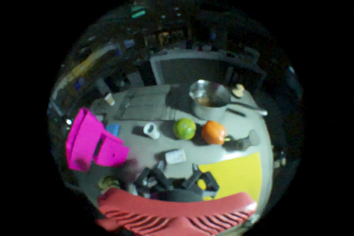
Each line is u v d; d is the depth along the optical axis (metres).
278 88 1.032
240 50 4.847
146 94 0.445
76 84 1.325
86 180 0.170
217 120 0.324
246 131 0.275
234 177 0.189
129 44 4.389
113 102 0.483
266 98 1.512
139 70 1.457
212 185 0.093
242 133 0.274
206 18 1.325
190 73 1.553
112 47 2.844
